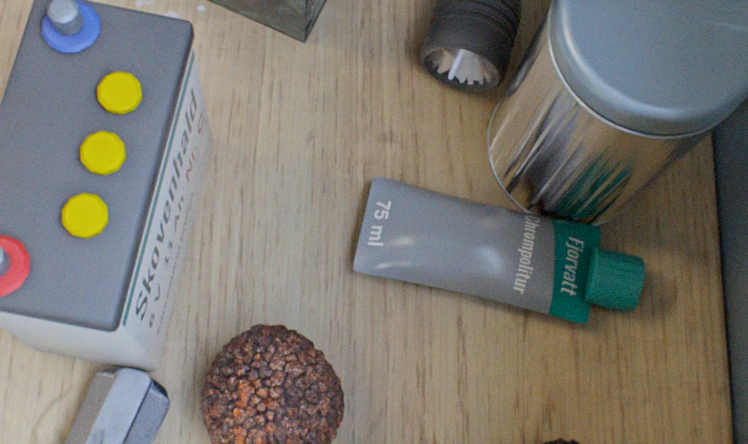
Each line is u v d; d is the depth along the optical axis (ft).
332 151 1.624
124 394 1.414
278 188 1.597
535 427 1.517
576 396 1.537
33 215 1.137
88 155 1.143
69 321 1.112
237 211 1.580
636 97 1.183
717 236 1.637
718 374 1.566
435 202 1.524
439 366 1.533
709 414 1.545
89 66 1.197
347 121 1.642
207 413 1.372
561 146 1.360
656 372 1.558
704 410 1.547
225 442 1.346
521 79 1.410
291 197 1.595
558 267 1.513
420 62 1.685
